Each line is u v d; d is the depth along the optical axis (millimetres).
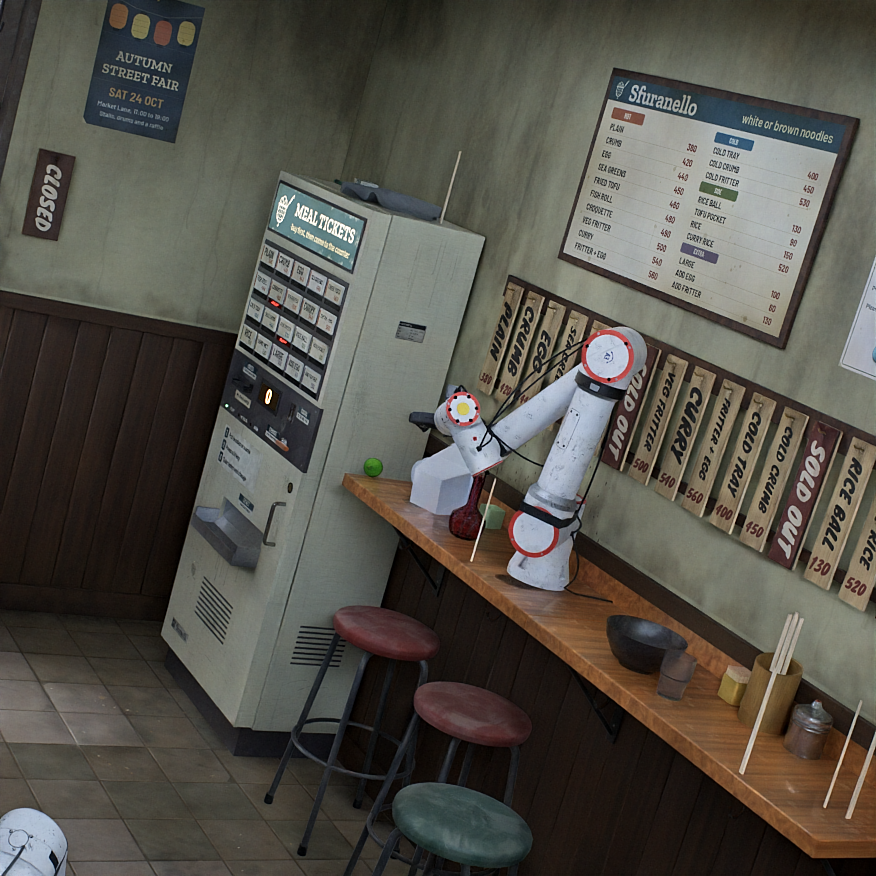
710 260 3633
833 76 3402
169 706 4781
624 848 3623
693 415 3589
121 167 4911
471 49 4682
